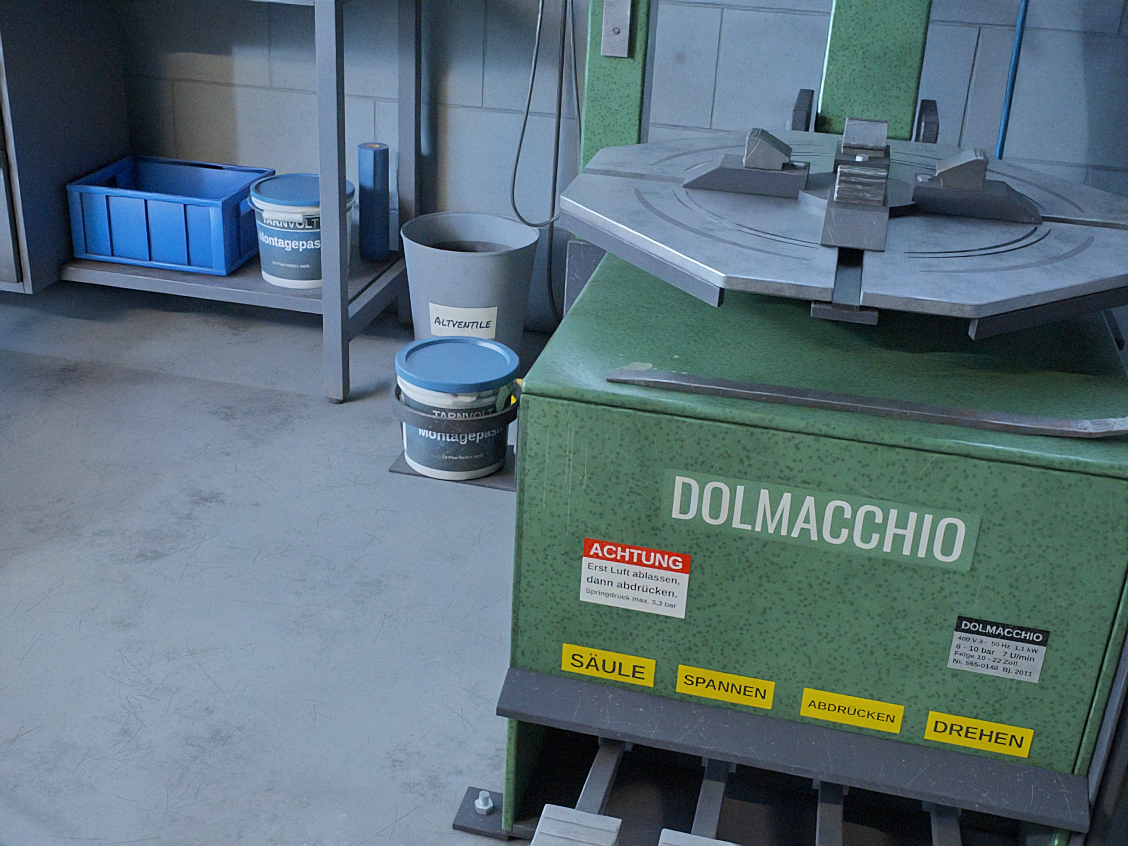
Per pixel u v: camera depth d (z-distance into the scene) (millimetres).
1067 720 1292
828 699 1353
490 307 2651
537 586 1390
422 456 1381
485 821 1580
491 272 2611
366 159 2851
